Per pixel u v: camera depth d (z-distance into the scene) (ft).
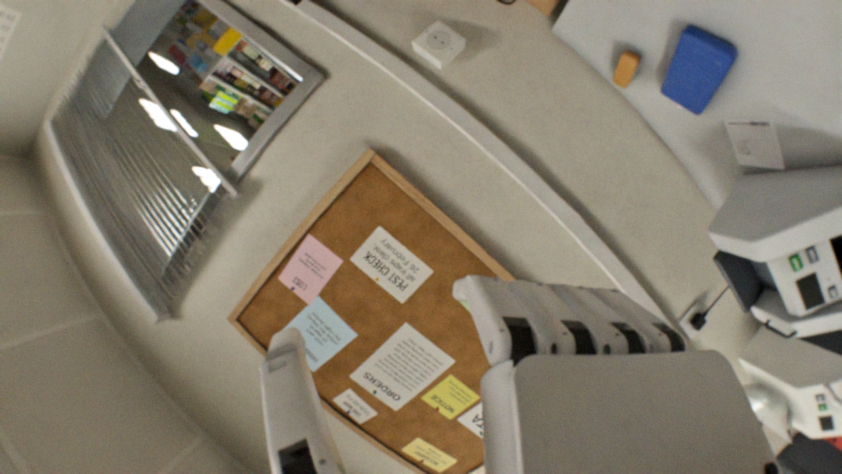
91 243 2.408
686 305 1.930
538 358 0.199
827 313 0.799
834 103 0.542
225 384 2.360
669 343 0.248
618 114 1.857
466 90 1.947
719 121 1.225
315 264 2.096
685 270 1.908
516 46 1.879
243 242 2.194
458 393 2.098
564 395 0.176
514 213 1.999
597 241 1.893
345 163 2.067
